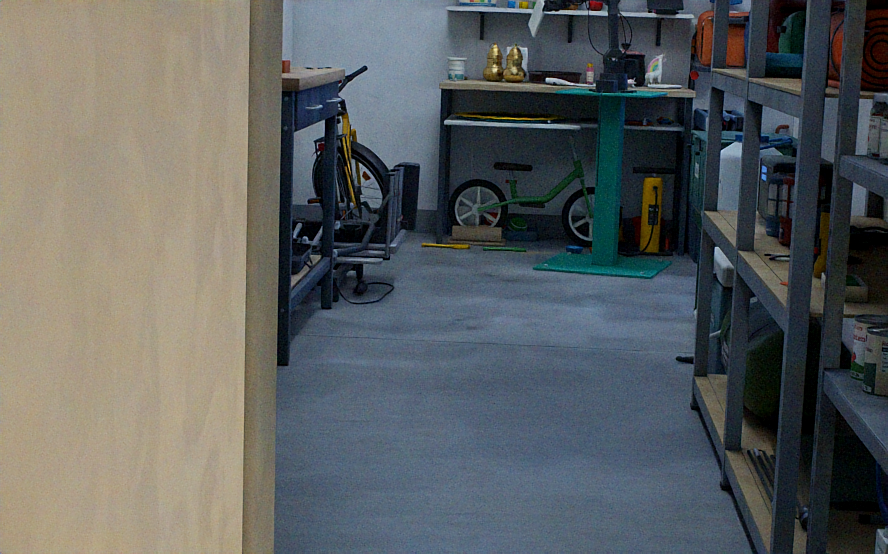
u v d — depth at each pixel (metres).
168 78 0.290
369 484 3.856
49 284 0.225
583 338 5.753
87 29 0.238
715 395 4.469
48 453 0.228
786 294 3.194
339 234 6.792
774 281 3.356
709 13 8.048
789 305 2.998
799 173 2.958
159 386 0.294
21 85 0.209
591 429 4.456
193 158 0.314
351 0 8.320
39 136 0.217
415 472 3.972
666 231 8.401
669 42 8.249
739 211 3.807
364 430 4.360
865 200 4.633
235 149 0.357
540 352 5.481
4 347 0.207
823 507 2.942
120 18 0.256
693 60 8.215
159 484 0.297
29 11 0.211
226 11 0.340
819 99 2.934
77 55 0.233
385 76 8.370
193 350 0.322
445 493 3.803
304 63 8.386
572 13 7.992
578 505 3.744
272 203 0.409
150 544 0.292
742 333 3.846
